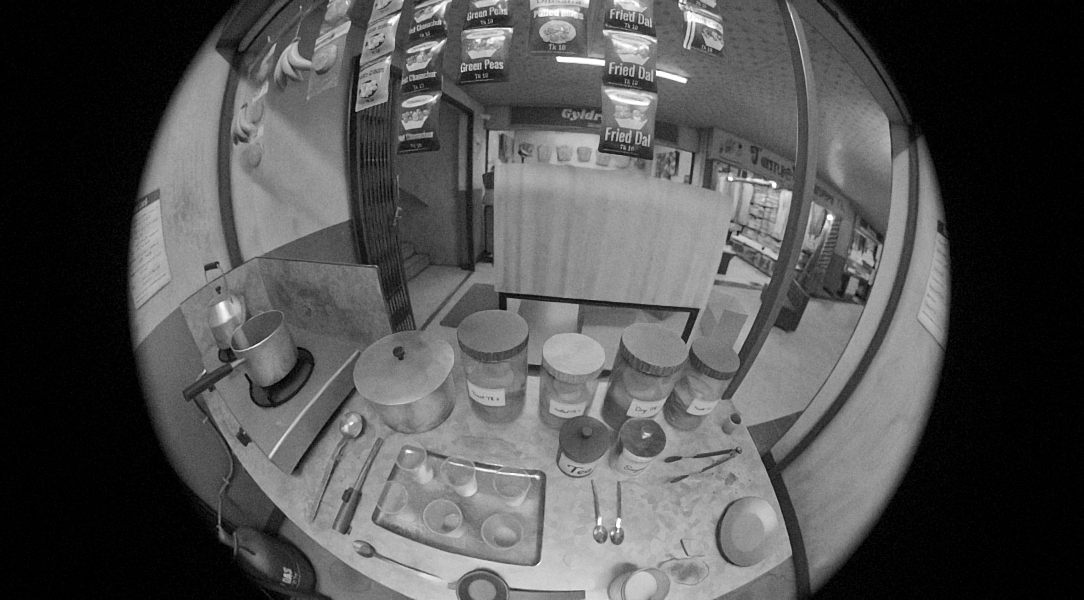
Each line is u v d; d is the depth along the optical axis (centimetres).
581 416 41.1
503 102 293.9
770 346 197.5
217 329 27.0
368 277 51.1
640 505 31.3
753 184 544.9
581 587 17.9
